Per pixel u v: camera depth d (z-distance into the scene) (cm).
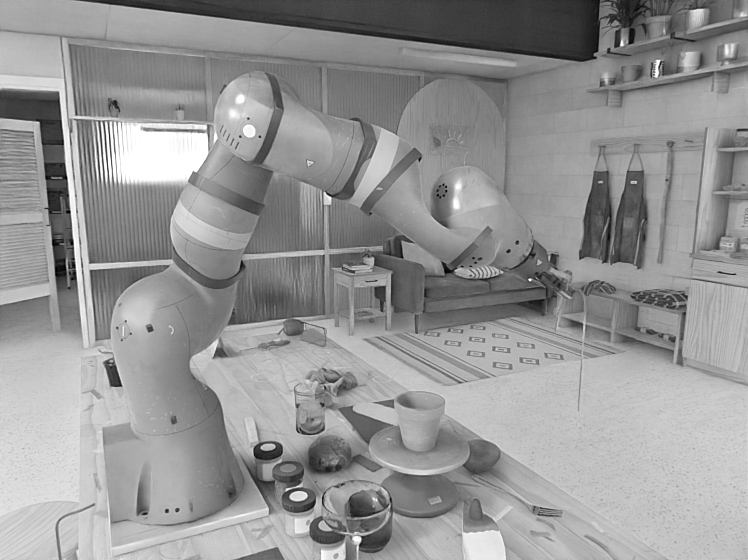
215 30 412.5
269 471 119.8
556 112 558.8
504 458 130.7
